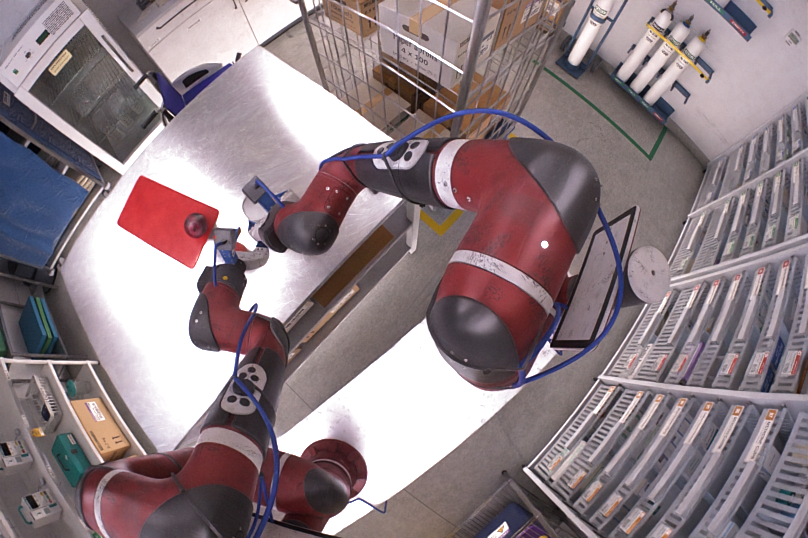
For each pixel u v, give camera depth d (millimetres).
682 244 1852
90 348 1761
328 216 573
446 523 1610
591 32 1811
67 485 1015
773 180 1117
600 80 2245
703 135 1924
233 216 972
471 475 1677
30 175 1167
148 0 1292
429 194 419
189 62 1775
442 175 390
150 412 838
